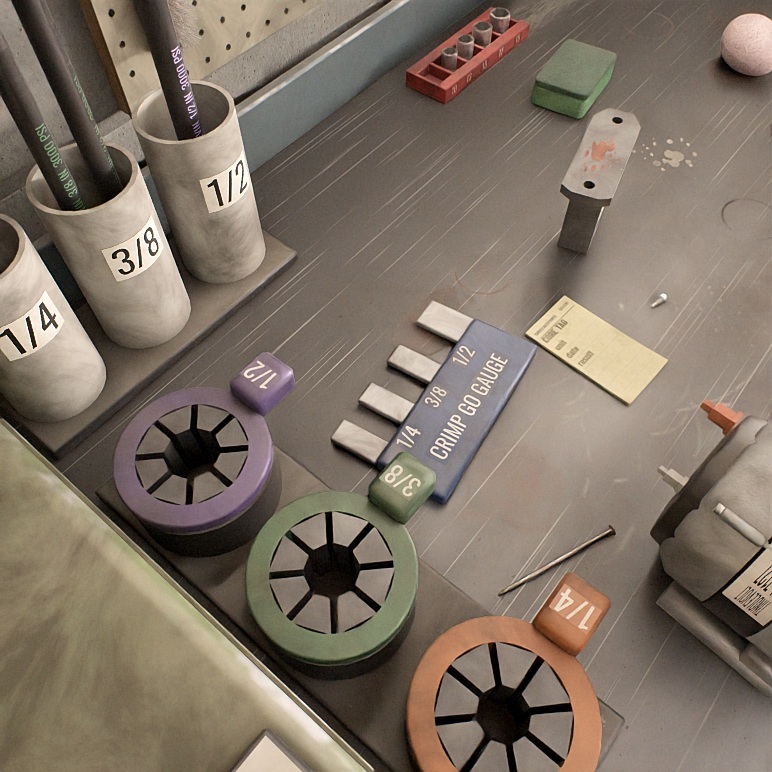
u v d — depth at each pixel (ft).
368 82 2.735
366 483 1.838
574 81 2.592
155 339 2.019
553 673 1.362
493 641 1.394
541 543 1.745
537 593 1.679
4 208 1.905
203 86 1.866
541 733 1.306
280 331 2.111
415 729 1.310
